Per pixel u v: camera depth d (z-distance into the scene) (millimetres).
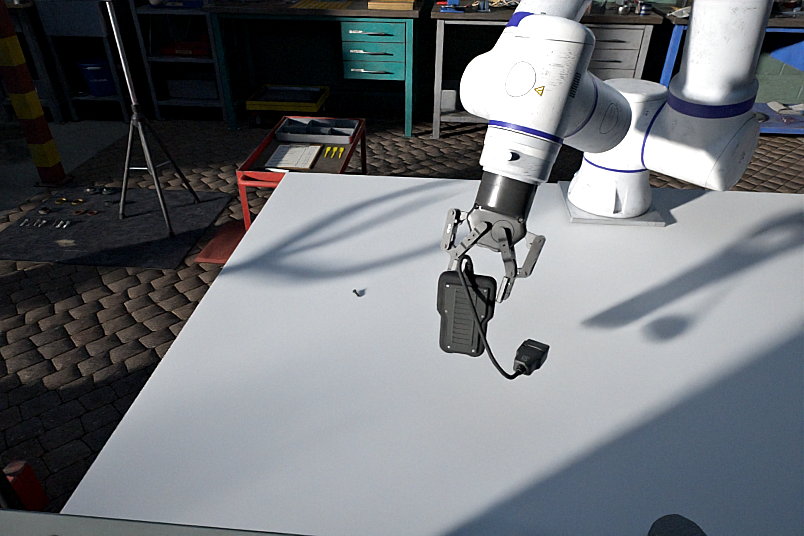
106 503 688
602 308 1037
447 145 4135
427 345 944
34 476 1525
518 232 735
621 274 1136
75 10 4015
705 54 1015
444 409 823
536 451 761
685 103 1078
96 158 3854
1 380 2043
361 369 893
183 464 737
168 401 831
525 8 856
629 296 1071
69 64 4793
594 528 667
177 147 4050
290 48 4624
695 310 1035
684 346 949
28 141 3327
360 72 4036
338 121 3057
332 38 4552
